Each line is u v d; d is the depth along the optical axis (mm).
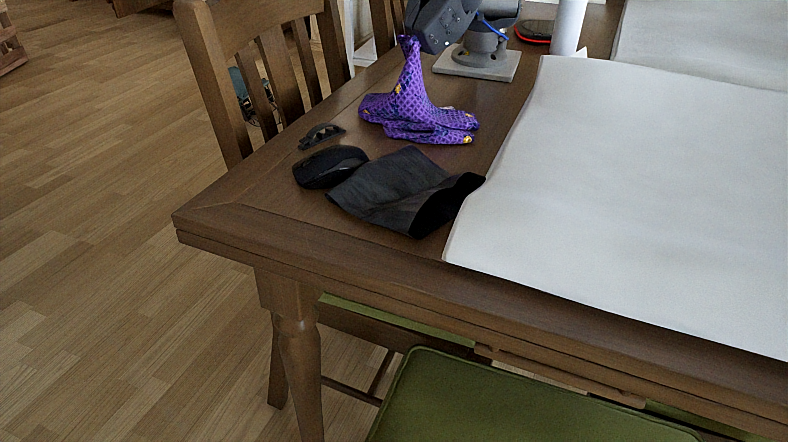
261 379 1306
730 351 443
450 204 610
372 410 1240
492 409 712
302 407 882
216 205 606
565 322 467
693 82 774
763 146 692
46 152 2208
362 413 1233
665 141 698
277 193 627
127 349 1374
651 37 1114
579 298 463
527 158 656
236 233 564
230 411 1232
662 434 694
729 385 415
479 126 761
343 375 1319
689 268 433
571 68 802
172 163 2152
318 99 1037
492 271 490
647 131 719
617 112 747
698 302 424
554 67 814
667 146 687
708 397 427
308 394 858
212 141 2312
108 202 1918
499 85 914
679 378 428
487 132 767
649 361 433
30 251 1688
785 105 734
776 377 422
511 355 530
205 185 2021
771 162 657
